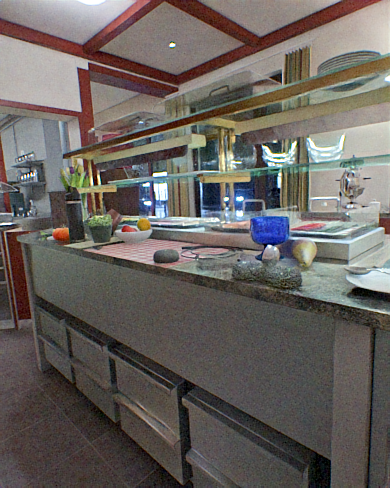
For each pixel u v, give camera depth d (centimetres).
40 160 488.2
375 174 305.7
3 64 311.3
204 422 92.1
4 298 260.1
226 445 86.7
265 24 335.2
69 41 349.3
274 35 350.3
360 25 296.5
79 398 171.0
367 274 67.0
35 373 197.9
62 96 354.9
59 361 176.6
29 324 277.1
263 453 74.0
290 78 337.8
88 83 373.8
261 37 361.6
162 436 105.1
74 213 143.6
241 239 111.5
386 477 52.7
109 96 548.6
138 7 283.0
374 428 57.2
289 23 335.6
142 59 406.2
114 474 123.0
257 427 80.3
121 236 132.6
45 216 503.0
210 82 431.8
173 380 102.4
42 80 338.4
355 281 62.2
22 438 144.0
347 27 304.4
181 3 276.3
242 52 382.0
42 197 505.4
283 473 73.9
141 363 113.8
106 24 320.0
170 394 98.1
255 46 365.9
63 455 133.3
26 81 327.2
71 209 143.1
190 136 148.3
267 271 67.9
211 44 374.4
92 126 381.4
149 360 115.6
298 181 344.1
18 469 127.4
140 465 126.6
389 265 86.7
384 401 55.3
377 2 284.5
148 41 359.5
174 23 324.4
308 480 69.5
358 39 299.3
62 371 175.5
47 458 132.2
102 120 642.1
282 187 357.3
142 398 116.0
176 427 102.9
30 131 500.1
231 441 85.0
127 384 122.8
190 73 446.0
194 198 504.1
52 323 175.5
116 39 351.4
